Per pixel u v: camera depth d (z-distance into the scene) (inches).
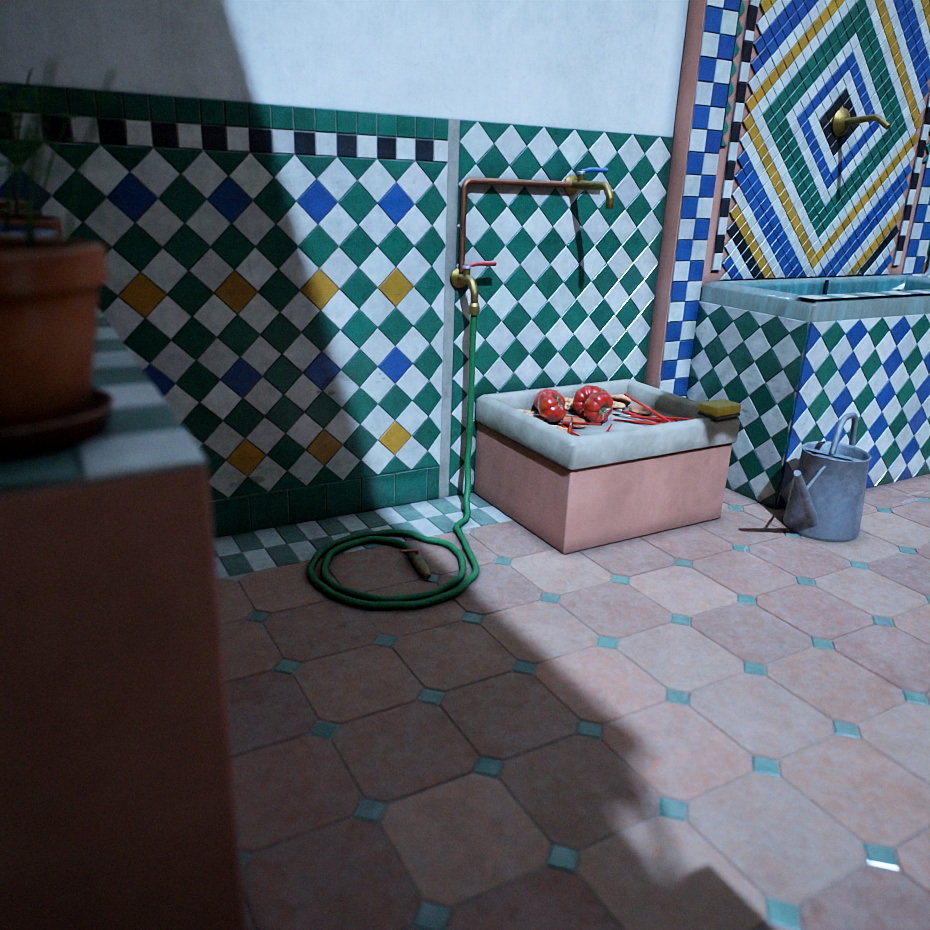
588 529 76.29
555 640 61.52
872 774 48.48
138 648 27.54
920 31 98.34
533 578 71.11
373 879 39.88
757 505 89.79
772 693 55.98
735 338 90.37
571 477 73.10
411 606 64.89
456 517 83.51
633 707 53.88
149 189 64.32
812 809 45.51
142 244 65.30
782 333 84.69
